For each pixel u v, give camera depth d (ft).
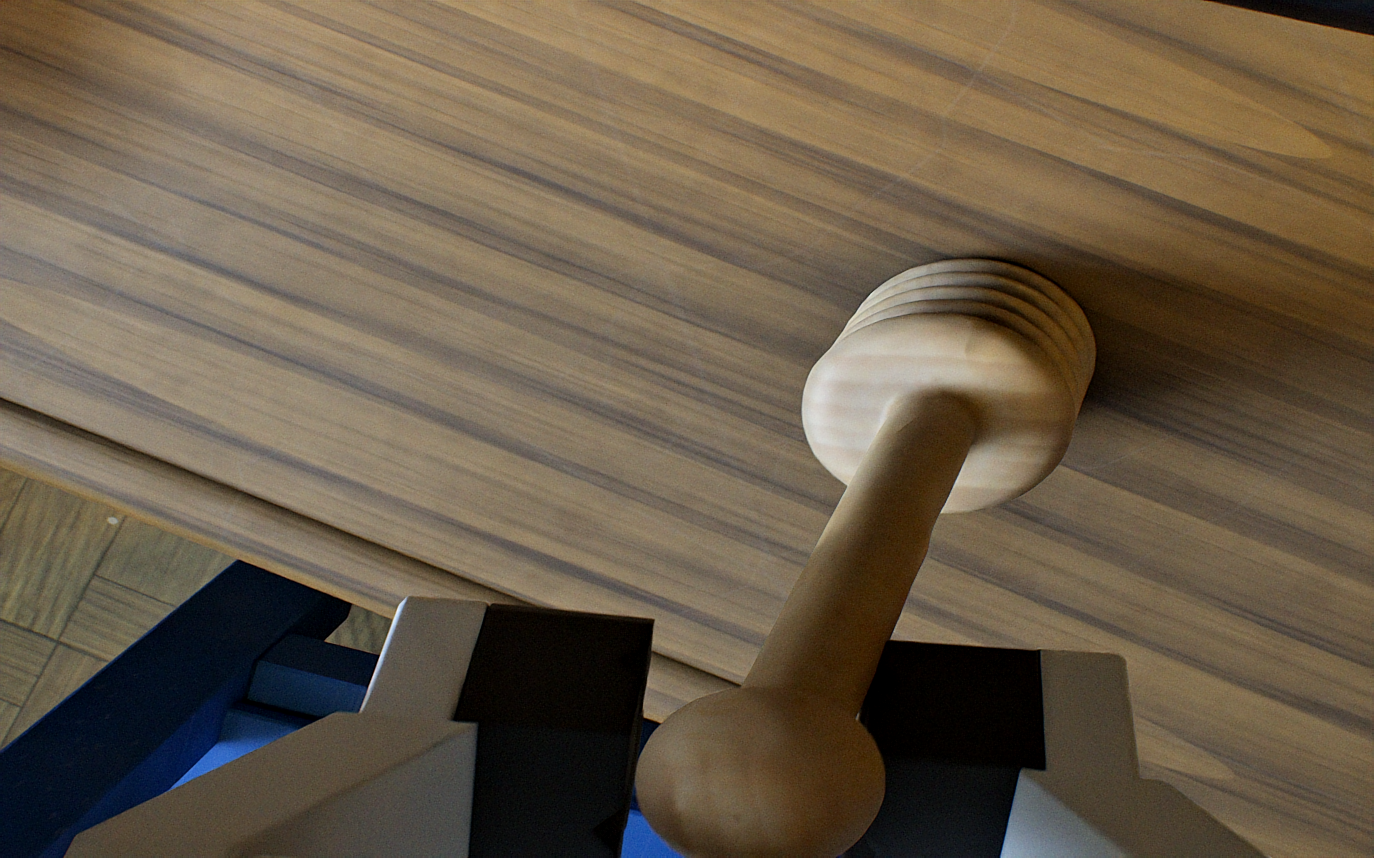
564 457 0.848
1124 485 0.819
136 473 0.879
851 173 0.798
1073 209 0.791
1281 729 0.840
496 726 0.523
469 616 0.559
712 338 0.825
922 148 0.792
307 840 0.490
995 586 0.839
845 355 0.730
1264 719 0.840
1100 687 0.549
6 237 0.854
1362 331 0.789
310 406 0.857
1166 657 0.838
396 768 0.504
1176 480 0.816
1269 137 0.773
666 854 2.893
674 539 0.852
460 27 0.803
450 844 0.533
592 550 0.858
